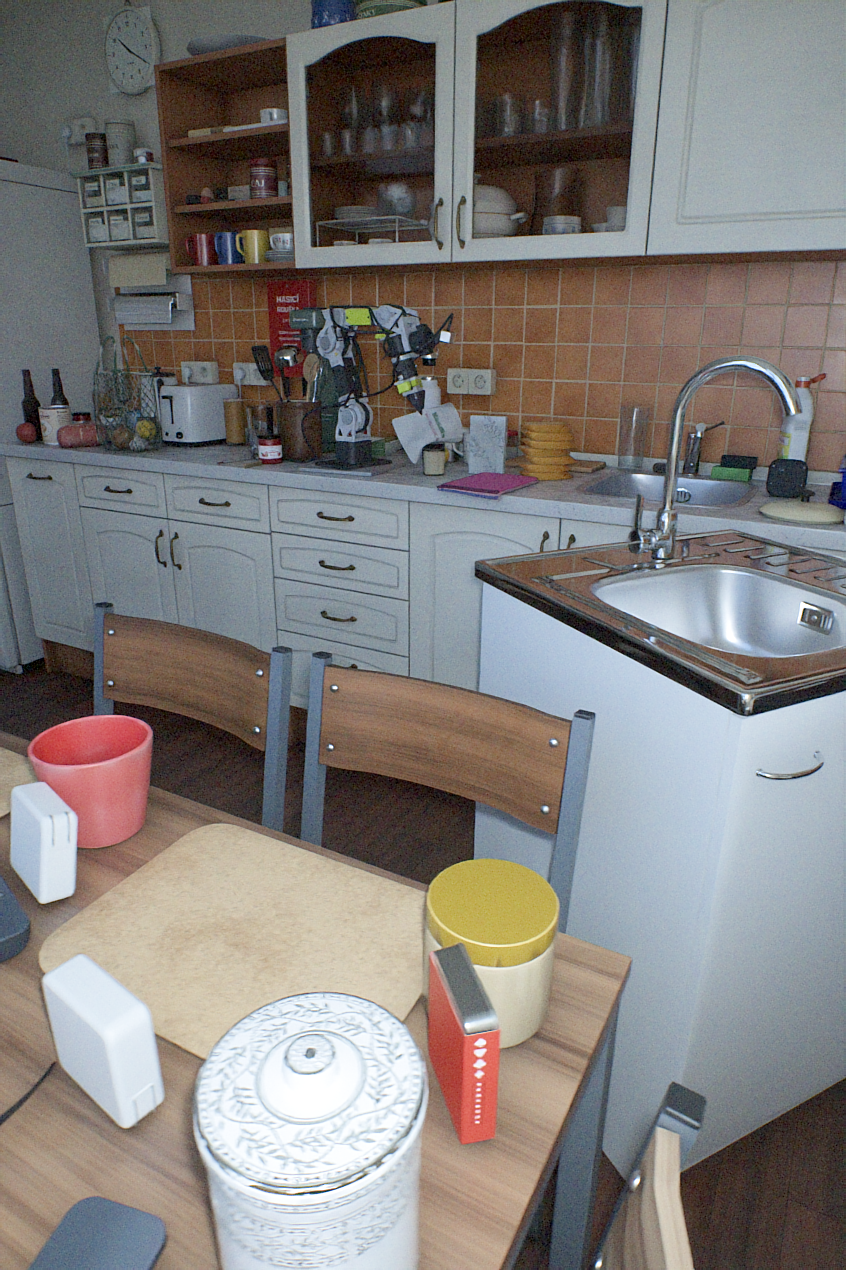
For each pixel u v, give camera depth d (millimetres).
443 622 2055
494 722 938
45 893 656
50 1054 528
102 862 724
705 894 951
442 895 542
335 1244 333
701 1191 1186
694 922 975
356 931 639
